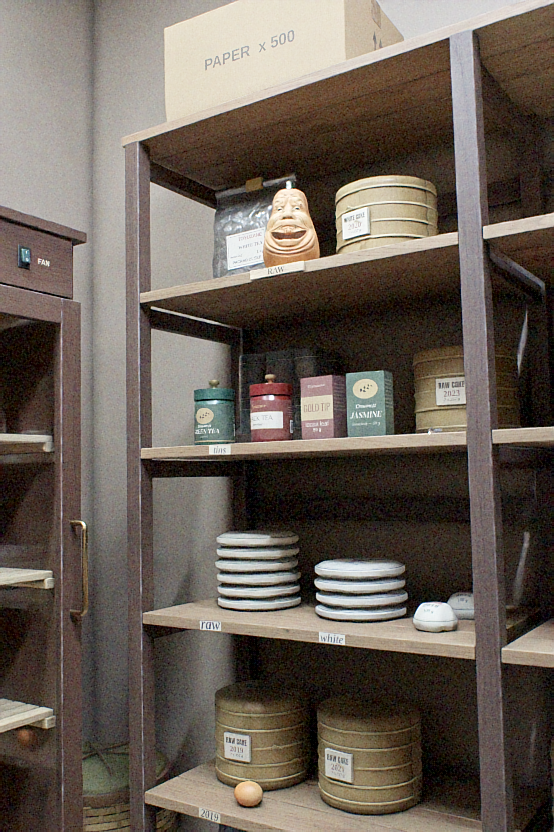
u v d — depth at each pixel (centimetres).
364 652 182.9
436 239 133.6
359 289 161.9
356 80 148.5
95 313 237.8
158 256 225.1
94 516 233.2
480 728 124.6
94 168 241.6
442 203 176.3
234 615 159.6
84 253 236.8
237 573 165.9
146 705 164.4
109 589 228.2
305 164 188.2
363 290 162.8
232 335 199.1
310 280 153.6
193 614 161.8
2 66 215.7
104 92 241.2
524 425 165.7
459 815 147.3
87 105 241.5
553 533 156.7
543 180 164.3
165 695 214.7
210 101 168.2
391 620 150.3
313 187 197.8
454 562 172.4
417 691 175.3
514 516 163.7
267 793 159.9
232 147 177.6
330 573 151.2
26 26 223.5
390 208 151.9
